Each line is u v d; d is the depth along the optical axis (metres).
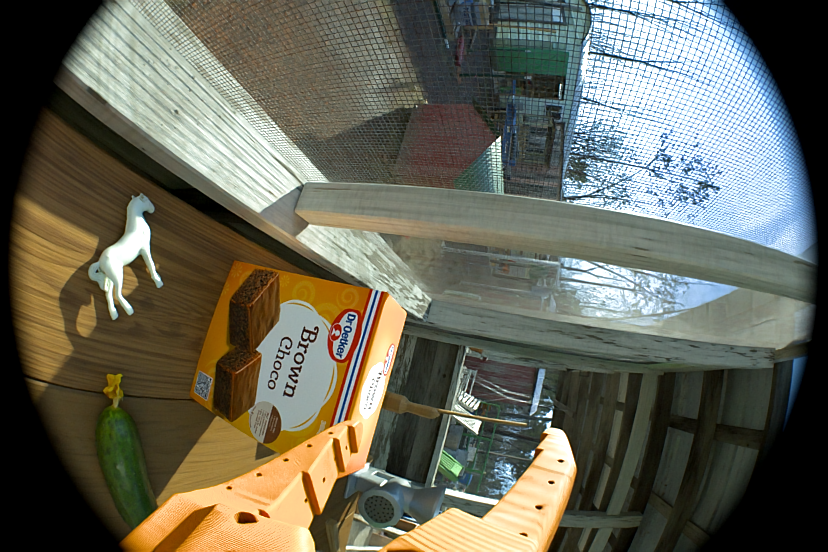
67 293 0.132
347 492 0.619
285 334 0.254
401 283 0.685
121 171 0.168
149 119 0.155
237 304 0.280
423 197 0.292
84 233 0.145
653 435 1.545
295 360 0.242
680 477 1.152
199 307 0.266
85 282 0.149
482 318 0.898
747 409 0.787
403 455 1.813
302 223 0.351
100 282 0.157
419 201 0.291
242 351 0.258
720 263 0.195
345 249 0.450
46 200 0.106
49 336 0.113
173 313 0.237
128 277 0.189
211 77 0.195
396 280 0.655
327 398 0.224
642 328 0.680
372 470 0.728
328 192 0.324
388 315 0.255
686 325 0.550
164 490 0.202
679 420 1.406
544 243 0.259
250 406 0.234
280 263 0.378
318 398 0.225
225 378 0.251
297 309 0.261
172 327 0.236
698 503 0.841
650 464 1.479
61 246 0.125
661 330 0.651
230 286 0.292
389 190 0.304
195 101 0.188
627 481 1.344
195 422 0.259
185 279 0.248
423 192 0.293
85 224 0.144
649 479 1.439
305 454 0.077
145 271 0.205
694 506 0.866
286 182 0.313
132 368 0.192
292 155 0.314
